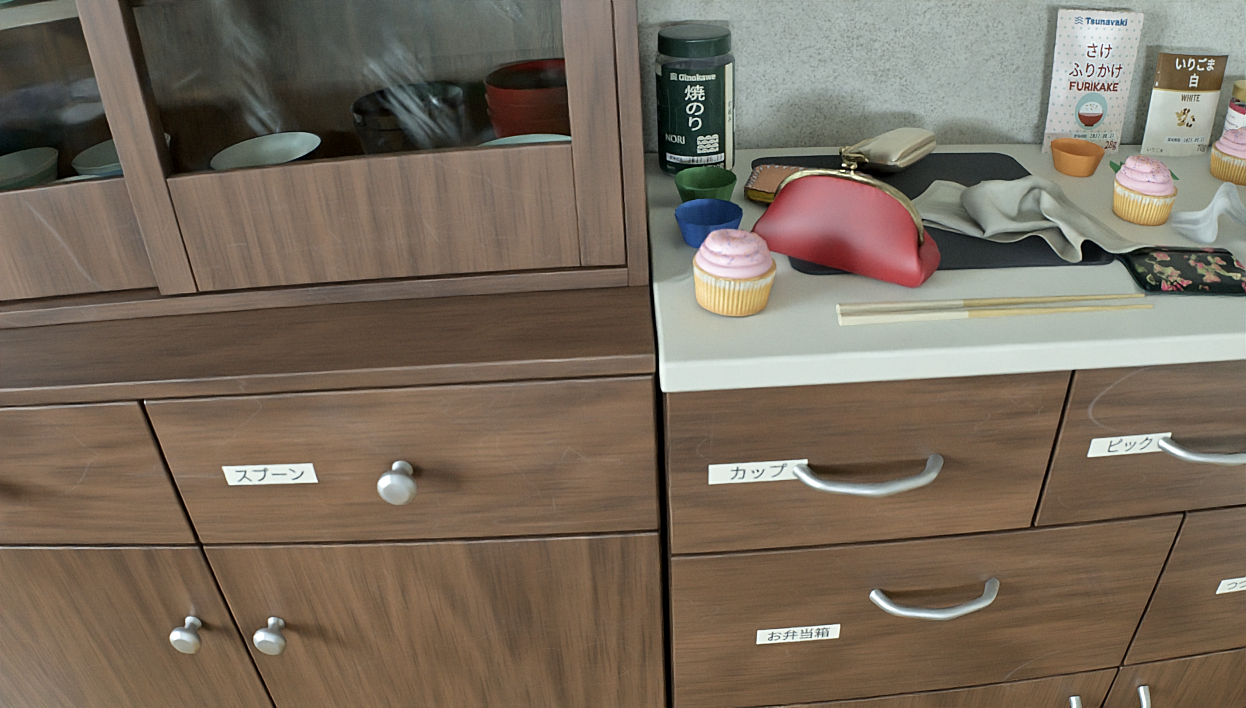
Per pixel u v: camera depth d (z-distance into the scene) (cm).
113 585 74.8
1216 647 84.3
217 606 76.2
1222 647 84.4
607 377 64.0
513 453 67.3
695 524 71.6
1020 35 91.2
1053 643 81.9
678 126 86.8
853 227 69.5
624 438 66.8
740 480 69.2
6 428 65.2
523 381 64.1
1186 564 76.9
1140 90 94.3
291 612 76.6
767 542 72.9
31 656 80.6
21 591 75.4
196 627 76.8
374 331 67.4
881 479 69.6
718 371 62.1
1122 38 87.1
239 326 69.3
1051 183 80.5
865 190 68.8
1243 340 61.7
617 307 68.6
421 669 80.9
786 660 81.2
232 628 77.8
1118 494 71.6
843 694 84.5
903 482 66.1
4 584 74.9
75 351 67.5
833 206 70.3
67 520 70.6
